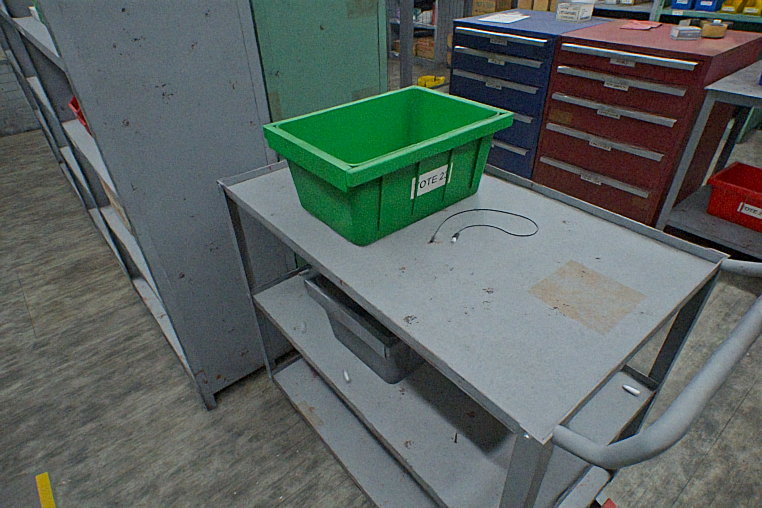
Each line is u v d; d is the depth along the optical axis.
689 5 3.581
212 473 1.521
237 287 1.554
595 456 0.523
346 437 1.428
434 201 1.031
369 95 1.556
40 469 1.547
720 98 2.000
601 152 2.521
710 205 2.374
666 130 2.227
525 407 0.628
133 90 1.099
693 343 1.938
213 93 1.222
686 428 0.462
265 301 1.394
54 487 1.498
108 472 1.534
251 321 1.662
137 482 1.504
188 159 1.256
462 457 0.968
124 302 2.246
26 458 1.585
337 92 1.469
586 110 2.493
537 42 2.526
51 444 1.625
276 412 1.708
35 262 2.544
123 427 1.673
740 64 2.252
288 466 1.534
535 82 2.662
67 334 2.074
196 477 1.512
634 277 0.853
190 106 1.199
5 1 1.540
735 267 0.826
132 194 1.200
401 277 0.870
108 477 1.520
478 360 0.698
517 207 1.076
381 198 0.895
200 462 1.554
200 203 1.335
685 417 0.465
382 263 0.908
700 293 0.929
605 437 0.998
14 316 2.183
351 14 1.380
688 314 0.965
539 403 0.633
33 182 3.383
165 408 1.735
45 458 1.582
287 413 1.703
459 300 0.812
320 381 1.608
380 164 0.826
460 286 0.843
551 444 0.585
